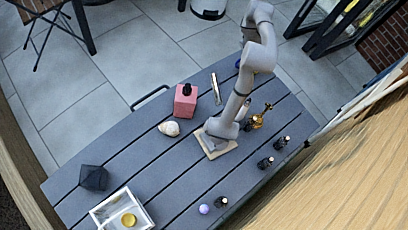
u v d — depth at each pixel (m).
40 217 0.848
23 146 1.101
